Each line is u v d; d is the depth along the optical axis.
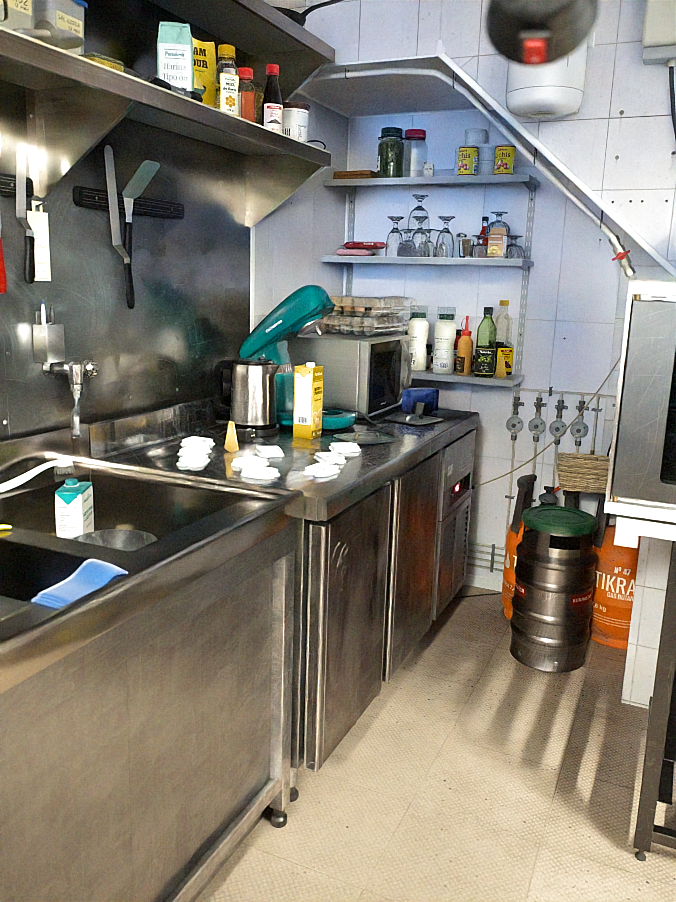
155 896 1.452
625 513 1.681
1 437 1.806
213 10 2.150
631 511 1.675
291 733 1.897
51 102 1.760
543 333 3.150
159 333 2.301
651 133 2.191
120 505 1.904
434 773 2.136
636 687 2.492
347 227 3.423
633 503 1.686
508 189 3.107
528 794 2.060
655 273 2.891
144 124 2.134
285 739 1.837
